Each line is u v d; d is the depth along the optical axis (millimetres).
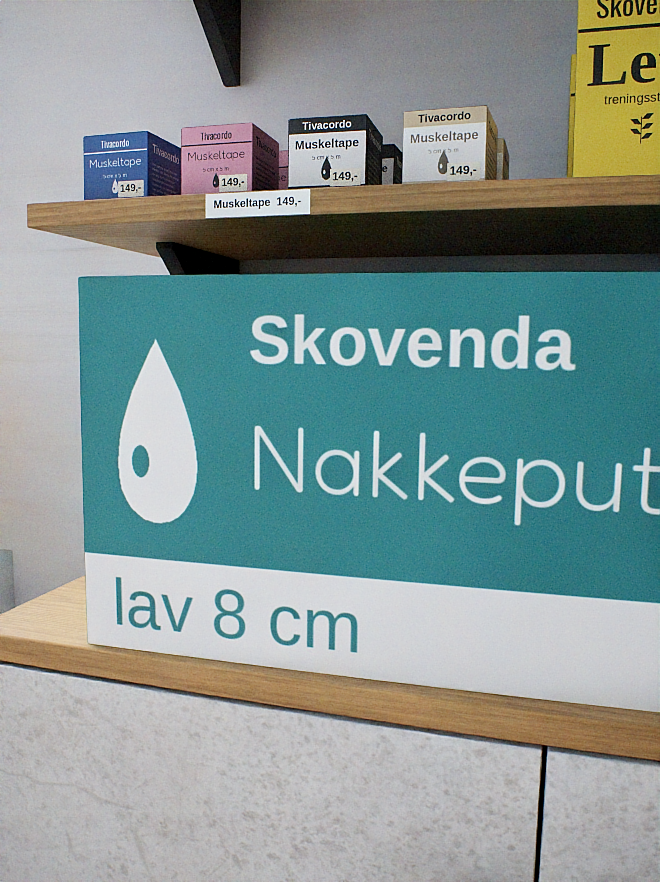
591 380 464
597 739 468
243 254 823
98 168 647
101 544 563
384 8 803
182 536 546
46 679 583
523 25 765
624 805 468
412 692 504
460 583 499
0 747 604
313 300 502
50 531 997
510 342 474
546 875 487
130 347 539
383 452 502
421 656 511
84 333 547
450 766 498
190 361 529
